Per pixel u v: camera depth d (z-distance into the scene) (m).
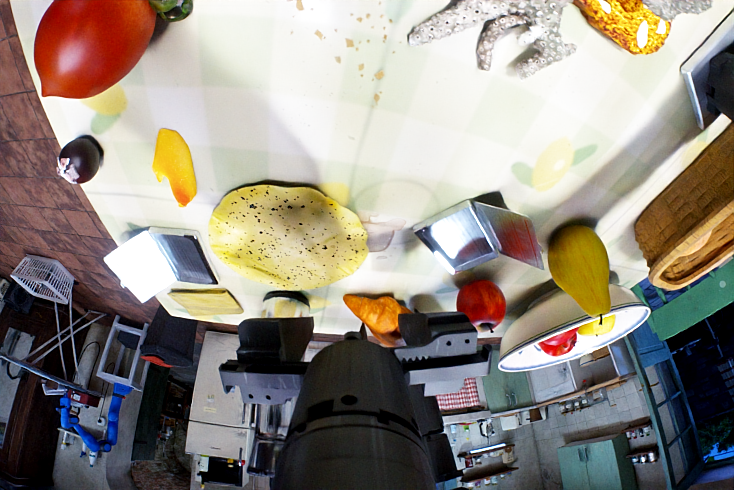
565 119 0.165
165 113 0.143
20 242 1.144
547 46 0.108
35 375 1.393
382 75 0.144
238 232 0.242
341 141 0.180
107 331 2.393
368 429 0.077
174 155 0.165
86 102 0.117
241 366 0.151
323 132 0.173
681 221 0.192
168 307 0.369
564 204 0.237
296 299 0.335
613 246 0.302
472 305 0.312
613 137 0.173
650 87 0.132
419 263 0.305
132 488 1.816
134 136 0.150
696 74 0.105
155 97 0.132
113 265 0.206
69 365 1.885
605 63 0.126
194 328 2.092
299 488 0.056
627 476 1.594
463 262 0.306
